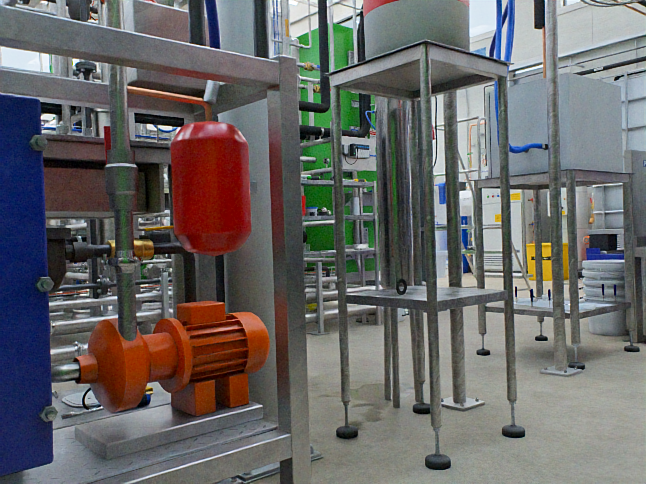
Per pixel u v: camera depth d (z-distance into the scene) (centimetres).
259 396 172.7
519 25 891.2
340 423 210.8
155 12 144.7
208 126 130.8
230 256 173.9
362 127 479.4
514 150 273.6
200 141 128.9
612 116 310.6
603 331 367.3
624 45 782.7
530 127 298.4
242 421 136.5
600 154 302.2
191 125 131.6
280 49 527.2
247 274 172.1
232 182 131.1
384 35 183.5
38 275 106.5
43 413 105.7
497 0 268.6
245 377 140.6
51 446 107.7
